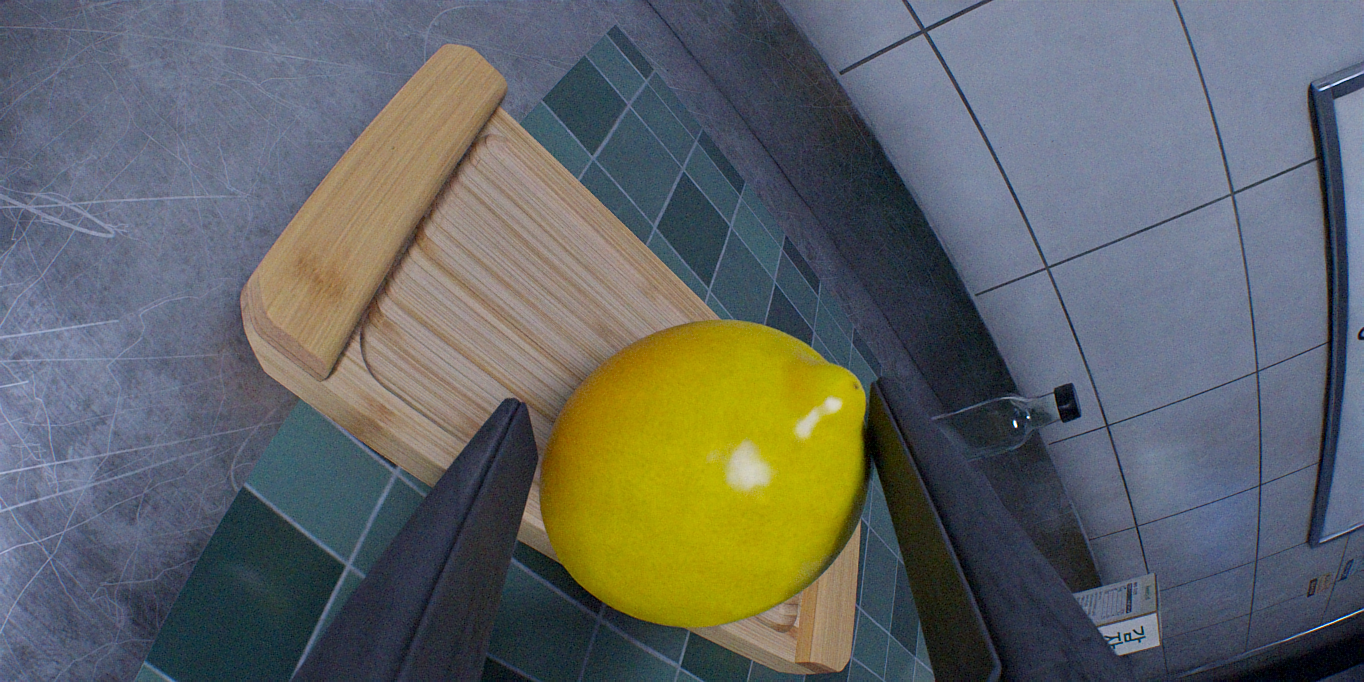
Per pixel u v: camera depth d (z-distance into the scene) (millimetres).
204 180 184
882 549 461
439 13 294
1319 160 393
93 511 130
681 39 475
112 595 126
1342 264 428
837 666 315
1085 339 608
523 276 270
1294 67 355
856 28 473
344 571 185
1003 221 550
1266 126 400
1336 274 440
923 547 92
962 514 86
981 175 528
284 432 185
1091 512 787
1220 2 353
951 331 598
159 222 168
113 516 134
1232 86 393
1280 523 710
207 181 185
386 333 213
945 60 470
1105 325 590
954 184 541
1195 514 741
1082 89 448
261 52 212
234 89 200
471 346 239
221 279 182
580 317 288
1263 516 709
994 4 427
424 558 87
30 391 123
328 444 196
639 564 112
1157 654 1052
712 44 472
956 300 573
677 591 113
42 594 109
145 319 158
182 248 173
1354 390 515
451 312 237
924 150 528
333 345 177
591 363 284
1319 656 1974
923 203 562
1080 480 750
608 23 409
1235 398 595
